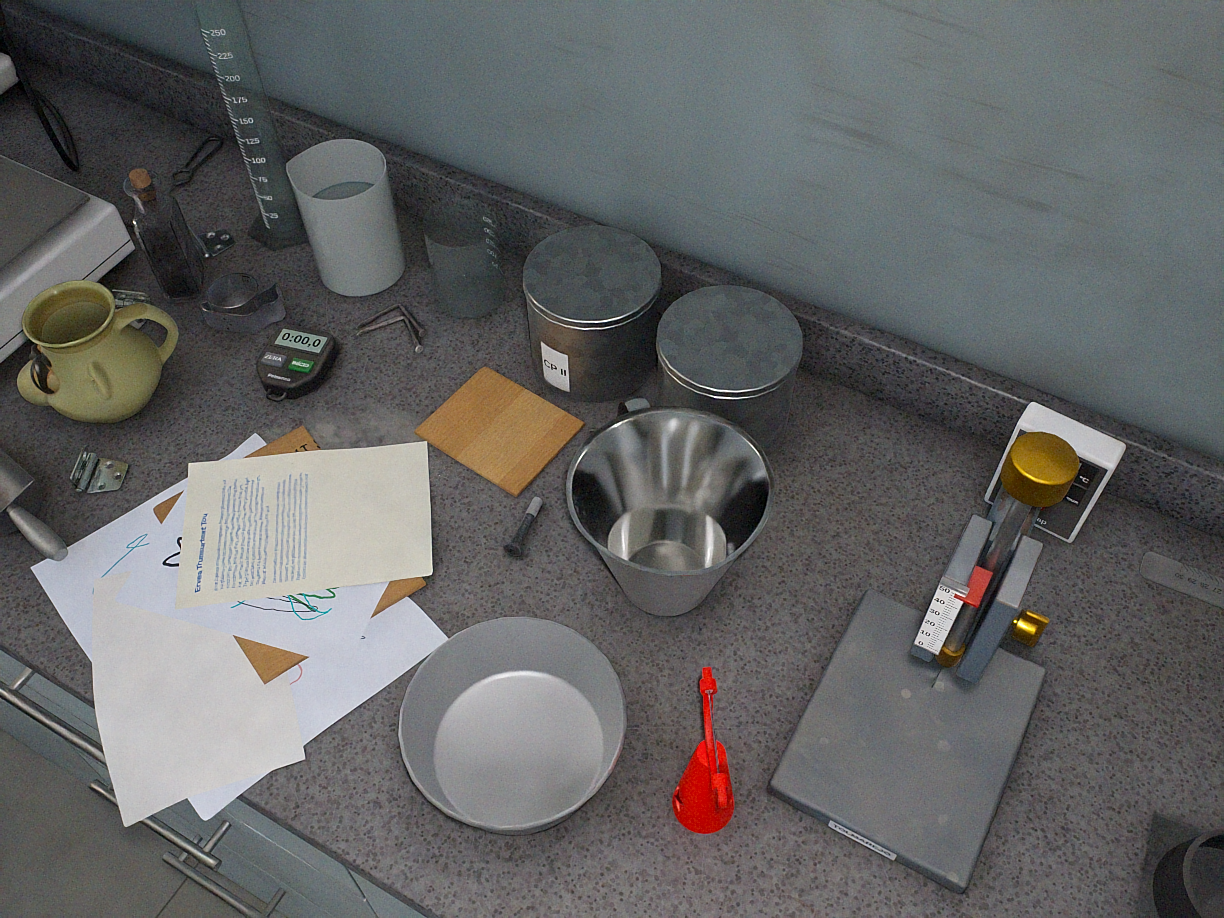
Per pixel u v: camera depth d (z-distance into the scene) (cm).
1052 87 77.7
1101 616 92.0
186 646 90.7
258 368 106.3
